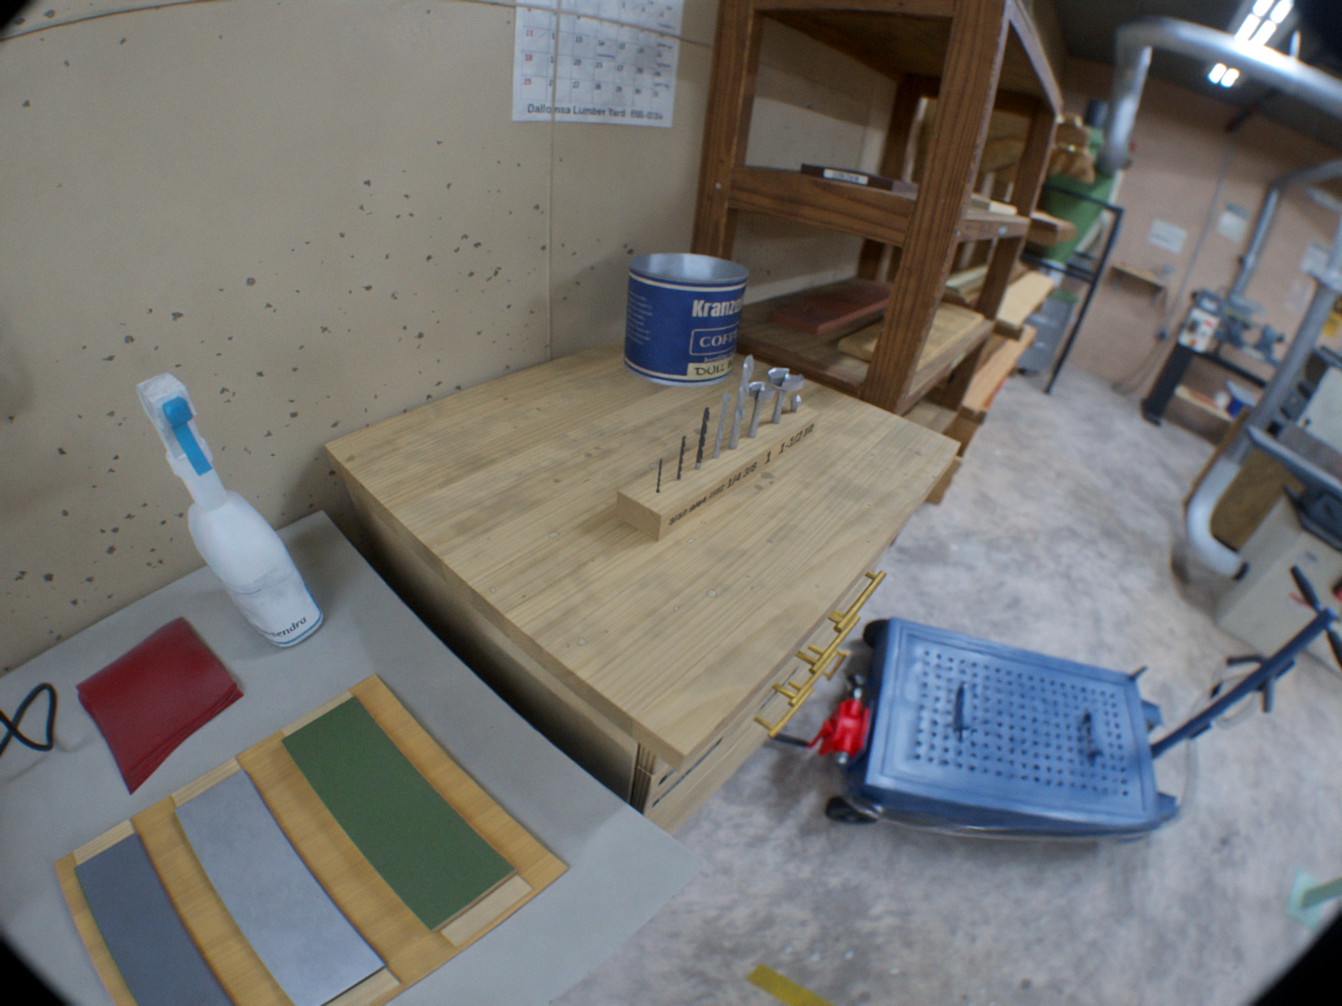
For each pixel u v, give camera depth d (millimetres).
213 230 365
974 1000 656
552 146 584
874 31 736
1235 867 757
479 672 618
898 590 1693
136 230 309
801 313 1033
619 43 545
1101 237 3083
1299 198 1964
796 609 427
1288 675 1297
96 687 334
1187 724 909
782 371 579
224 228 372
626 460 582
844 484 576
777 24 702
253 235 398
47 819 228
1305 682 1252
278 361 487
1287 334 2512
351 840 298
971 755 1122
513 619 398
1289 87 767
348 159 424
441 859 289
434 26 388
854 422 695
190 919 211
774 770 1171
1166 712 1247
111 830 239
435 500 504
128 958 161
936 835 1014
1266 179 2092
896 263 1625
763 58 733
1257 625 1403
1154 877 812
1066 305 3041
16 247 228
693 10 581
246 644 432
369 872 281
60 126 204
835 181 719
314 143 389
